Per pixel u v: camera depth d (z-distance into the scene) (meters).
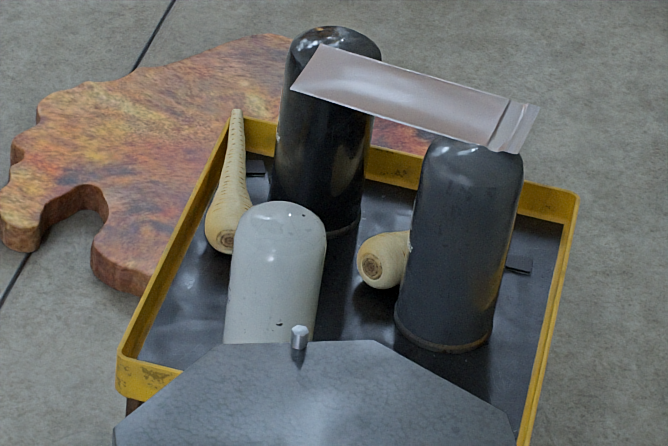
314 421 1.031
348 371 1.065
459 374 2.096
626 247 3.112
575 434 2.754
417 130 3.208
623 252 3.101
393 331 2.139
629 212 3.187
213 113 3.175
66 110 3.133
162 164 3.050
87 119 3.120
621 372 2.871
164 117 3.150
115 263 2.850
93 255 2.887
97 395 2.698
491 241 2.035
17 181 2.972
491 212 2.008
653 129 3.388
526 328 2.170
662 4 3.733
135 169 3.032
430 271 2.064
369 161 2.347
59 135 3.077
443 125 2.042
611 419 2.788
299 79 2.081
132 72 3.240
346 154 2.183
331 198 2.215
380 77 2.093
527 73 3.479
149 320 2.102
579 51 3.559
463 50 3.512
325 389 1.051
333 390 1.051
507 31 3.582
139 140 3.093
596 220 3.159
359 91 2.069
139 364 1.987
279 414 1.032
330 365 1.067
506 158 2.018
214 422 1.021
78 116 3.124
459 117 2.053
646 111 3.430
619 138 3.353
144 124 3.128
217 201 2.193
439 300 2.079
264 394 1.042
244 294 1.977
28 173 2.991
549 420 2.771
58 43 3.373
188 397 1.033
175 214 2.955
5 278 2.868
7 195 2.942
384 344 2.120
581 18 3.653
